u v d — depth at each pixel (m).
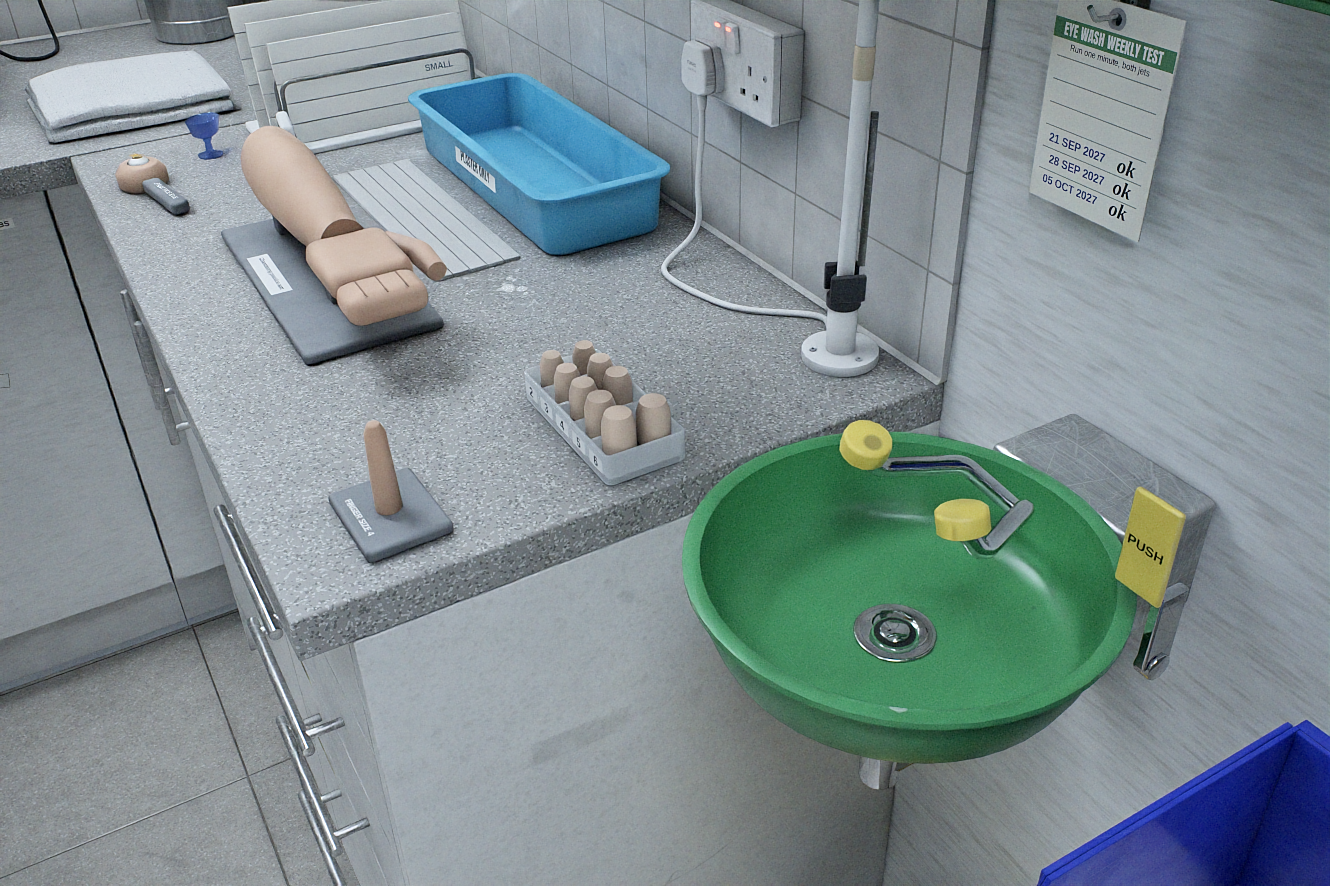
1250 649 0.881
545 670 1.008
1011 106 0.925
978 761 1.239
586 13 1.480
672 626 1.064
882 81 1.034
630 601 1.020
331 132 1.612
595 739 1.085
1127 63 0.798
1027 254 0.958
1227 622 0.892
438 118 1.479
